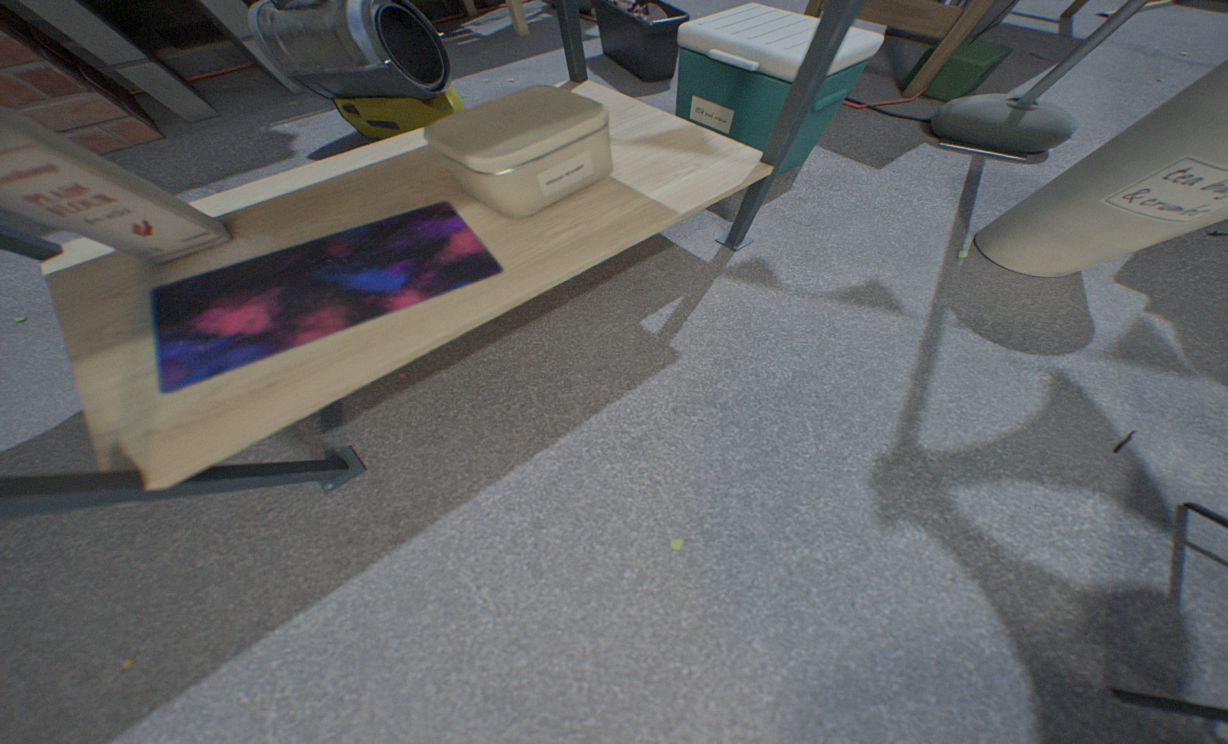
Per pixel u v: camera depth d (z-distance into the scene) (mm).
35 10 813
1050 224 631
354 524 500
